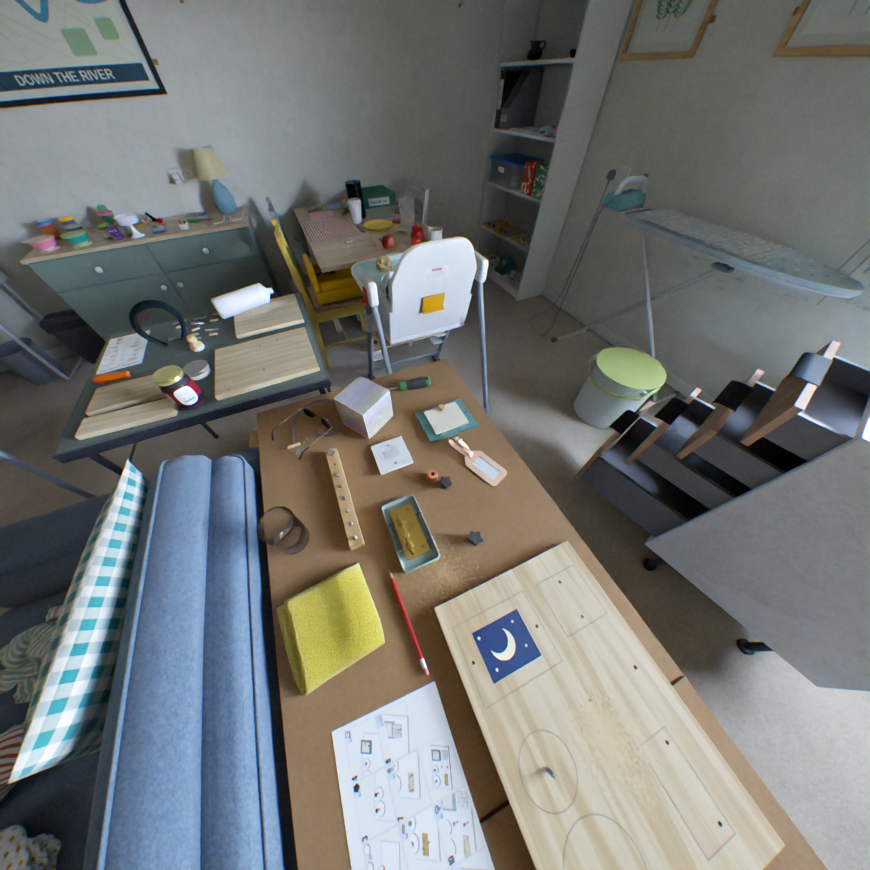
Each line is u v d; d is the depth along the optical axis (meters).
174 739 0.351
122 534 0.505
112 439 0.812
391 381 0.909
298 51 1.633
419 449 0.743
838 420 0.677
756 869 0.319
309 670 0.458
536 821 0.352
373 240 1.689
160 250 1.716
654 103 1.506
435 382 0.902
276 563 0.575
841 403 0.712
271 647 0.513
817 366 0.680
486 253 3.021
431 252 1.011
